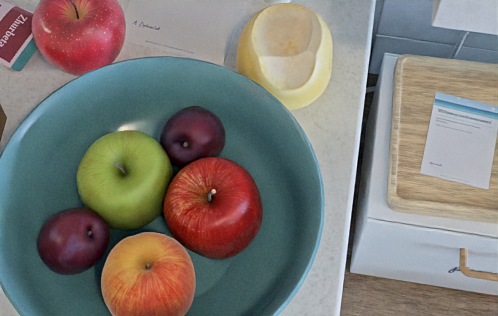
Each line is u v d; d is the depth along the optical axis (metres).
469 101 0.957
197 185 0.639
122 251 0.612
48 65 0.770
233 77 0.679
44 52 0.717
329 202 0.711
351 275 1.047
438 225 0.895
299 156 0.660
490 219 0.883
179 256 0.616
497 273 0.964
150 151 0.645
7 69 0.767
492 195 0.905
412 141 0.934
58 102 0.672
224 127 0.712
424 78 0.972
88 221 0.631
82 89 0.680
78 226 0.624
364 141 1.125
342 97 0.758
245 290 0.656
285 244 0.665
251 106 0.686
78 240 0.620
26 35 0.766
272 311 0.590
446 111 0.950
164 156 0.654
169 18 0.794
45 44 0.710
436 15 0.534
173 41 0.782
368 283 1.043
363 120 1.148
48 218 0.678
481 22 0.532
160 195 0.648
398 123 0.920
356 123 0.746
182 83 0.698
